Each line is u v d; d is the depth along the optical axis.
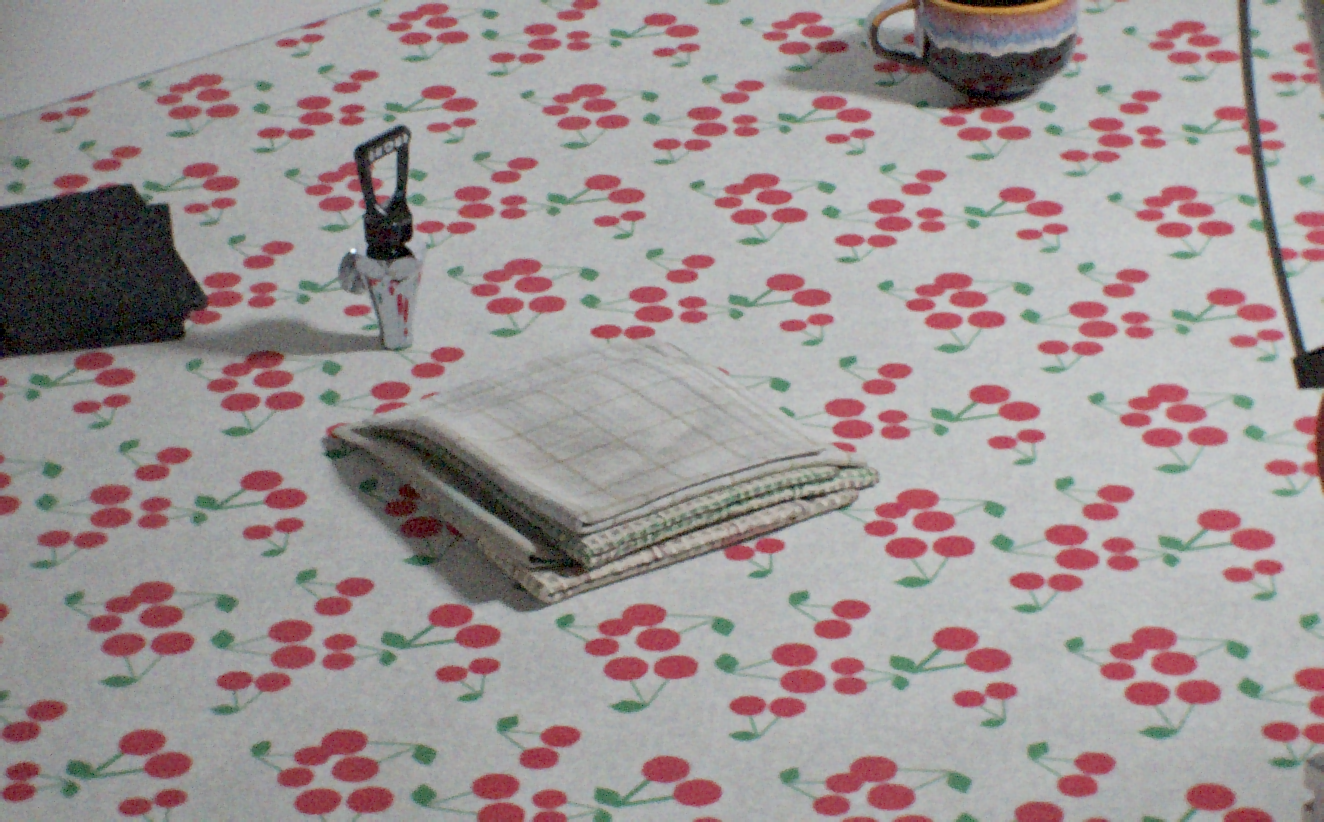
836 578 2.015
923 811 1.830
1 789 1.873
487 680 1.942
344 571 2.038
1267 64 2.558
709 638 1.969
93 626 2.000
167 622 2.001
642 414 2.120
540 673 1.946
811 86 2.554
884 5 2.501
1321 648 1.940
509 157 2.475
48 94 2.567
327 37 2.653
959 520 2.062
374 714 1.919
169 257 2.339
